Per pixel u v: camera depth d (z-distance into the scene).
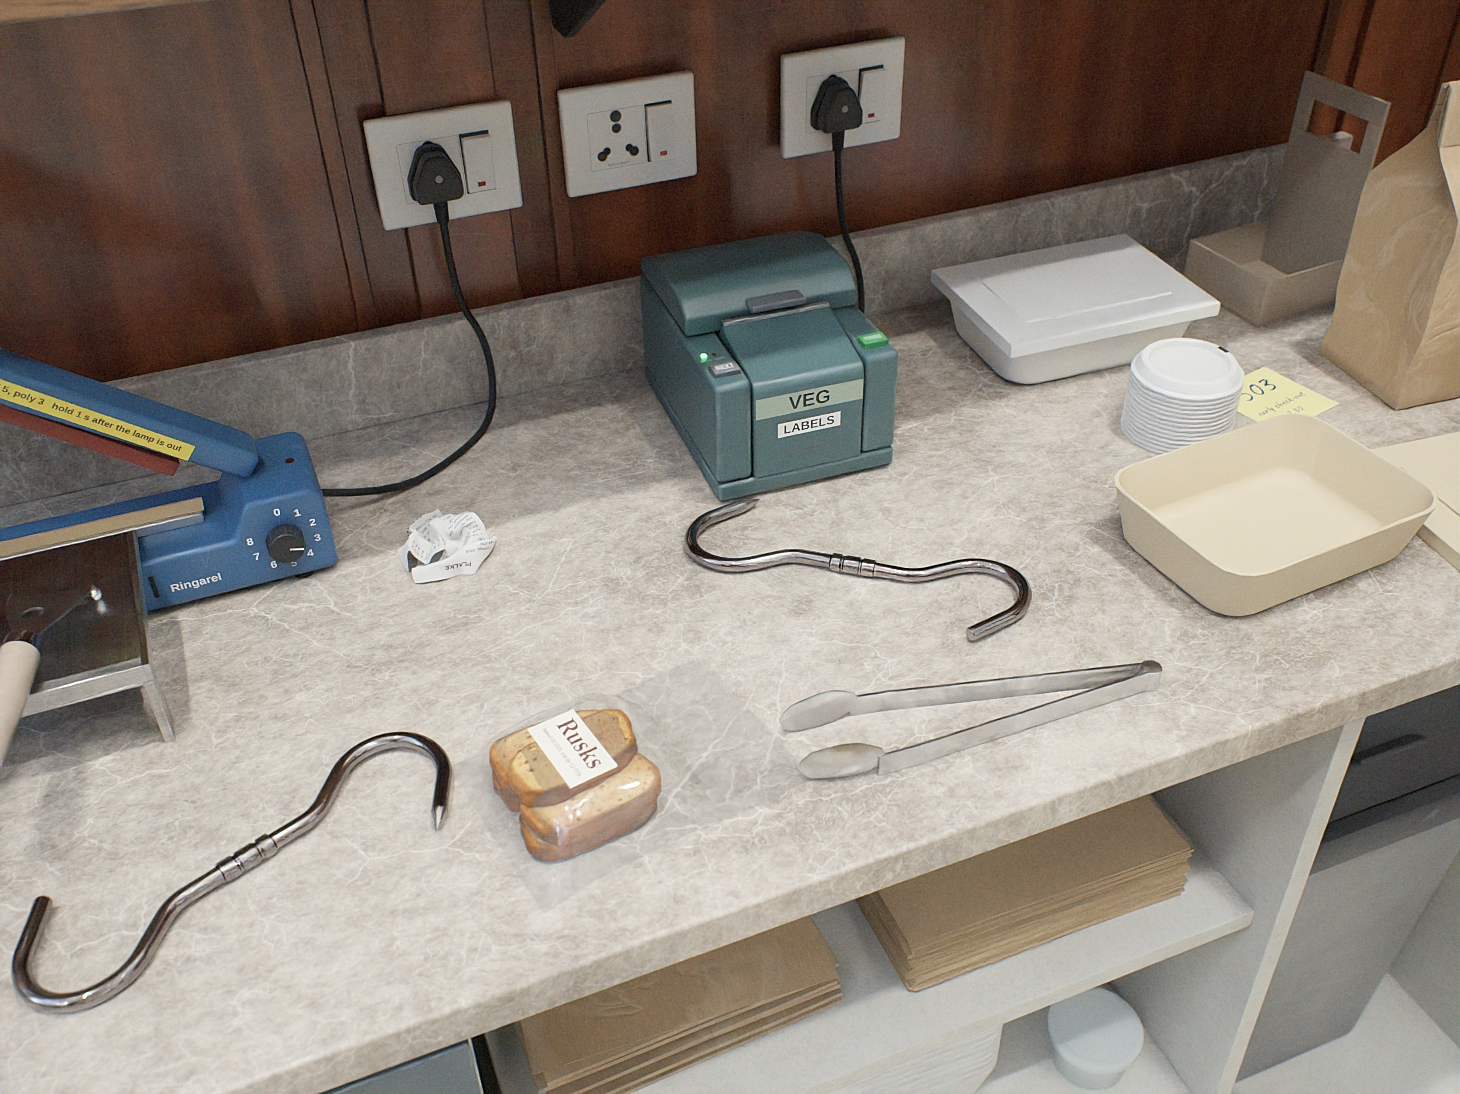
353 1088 0.716
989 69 1.227
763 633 0.933
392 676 0.907
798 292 1.046
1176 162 1.370
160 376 1.061
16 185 0.977
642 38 1.089
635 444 1.120
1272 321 1.255
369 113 1.041
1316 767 0.974
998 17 1.202
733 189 1.196
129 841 0.801
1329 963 1.416
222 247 1.055
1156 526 0.947
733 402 0.996
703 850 0.786
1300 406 1.144
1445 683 0.915
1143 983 1.281
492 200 1.096
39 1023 0.708
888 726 0.861
